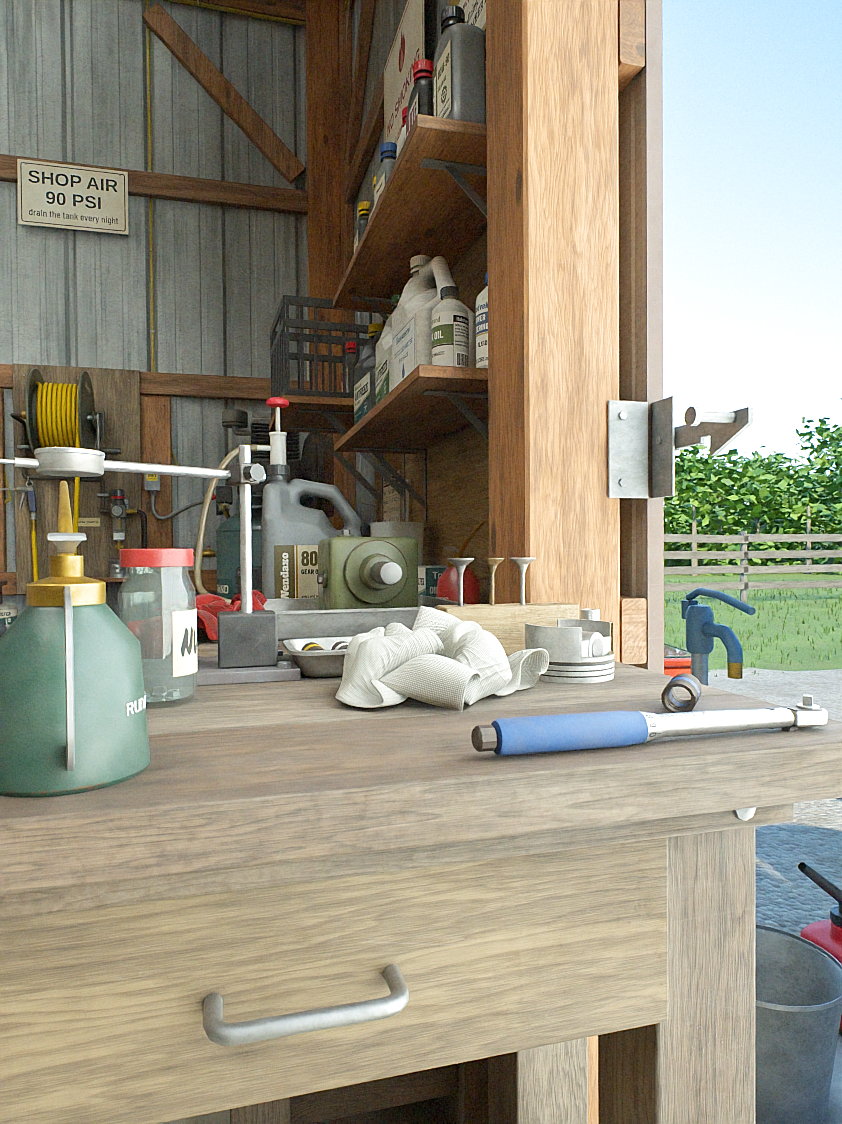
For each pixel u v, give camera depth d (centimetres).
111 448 269.9
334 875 43.3
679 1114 54.2
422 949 46.7
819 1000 134.0
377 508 236.9
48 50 284.8
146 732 43.4
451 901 47.2
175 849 37.2
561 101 94.7
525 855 48.5
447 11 117.2
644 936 51.0
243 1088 43.9
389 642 62.1
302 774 42.0
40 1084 41.0
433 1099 130.5
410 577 119.0
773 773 46.7
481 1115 117.5
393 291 174.9
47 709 38.5
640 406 97.8
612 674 72.3
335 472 312.8
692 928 54.3
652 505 98.8
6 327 282.4
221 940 43.4
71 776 38.7
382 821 40.0
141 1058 42.4
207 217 301.2
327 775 41.7
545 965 49.0
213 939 43.3
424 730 52.1
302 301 194.2
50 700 38.5
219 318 303.1
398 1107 128.7
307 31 307.0
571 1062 81.3
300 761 44.6
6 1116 40.5
